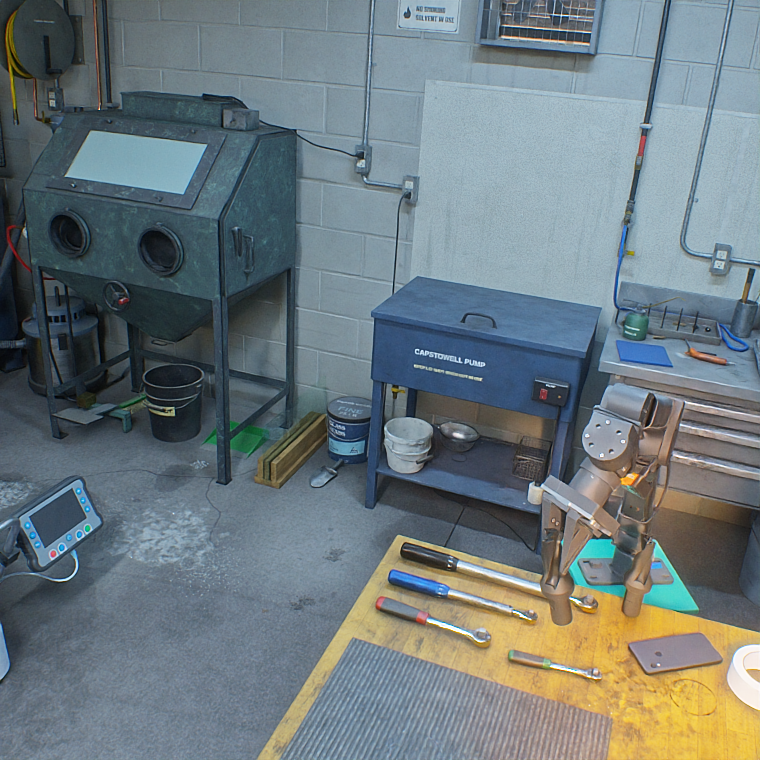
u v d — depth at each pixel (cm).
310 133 316.9
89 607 241.7
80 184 286.5
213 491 309.0
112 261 291.1
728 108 261.1
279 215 308.4
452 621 125.1
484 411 336.3
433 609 127.4
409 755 100.0
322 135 315.4
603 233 290.6
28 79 354.2
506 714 107.5
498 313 278.9
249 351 367.9
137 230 281.9
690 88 262.9
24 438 335.6
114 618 238.3
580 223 292.1
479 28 269.7
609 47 266.9
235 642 233.4
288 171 308.3
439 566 136.3
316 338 352.2
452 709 107.8
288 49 306.6
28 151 369.4
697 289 286.4
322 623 244.1
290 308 337.9
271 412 377.3
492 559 281.6
